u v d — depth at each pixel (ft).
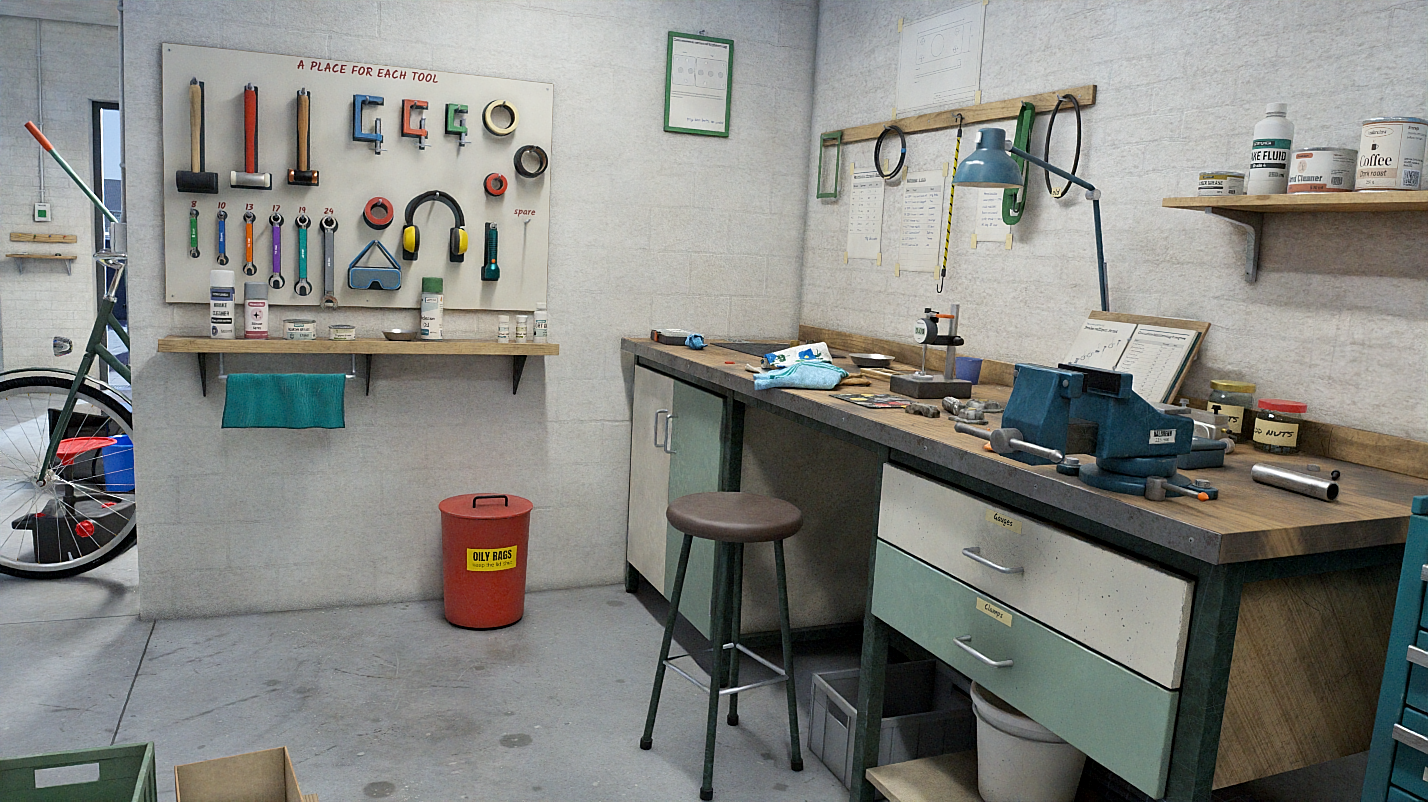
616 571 11.687
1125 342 6.780
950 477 5.787
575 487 11.327
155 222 9.278
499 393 10.819
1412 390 5.369
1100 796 6.473
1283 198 5.491
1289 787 6.064
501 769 7.431
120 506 11.753
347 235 9.902
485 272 10.344
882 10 10.301
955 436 5.821
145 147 9.146
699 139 11.244
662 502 10.219
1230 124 6.440
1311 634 4.547
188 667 8.810
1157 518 4.187
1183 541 4.061
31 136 21.419
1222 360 6.527
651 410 10.510
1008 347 8.533
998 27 8.594
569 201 10.784
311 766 7.296
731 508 7.380
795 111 11.645
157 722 7.784
